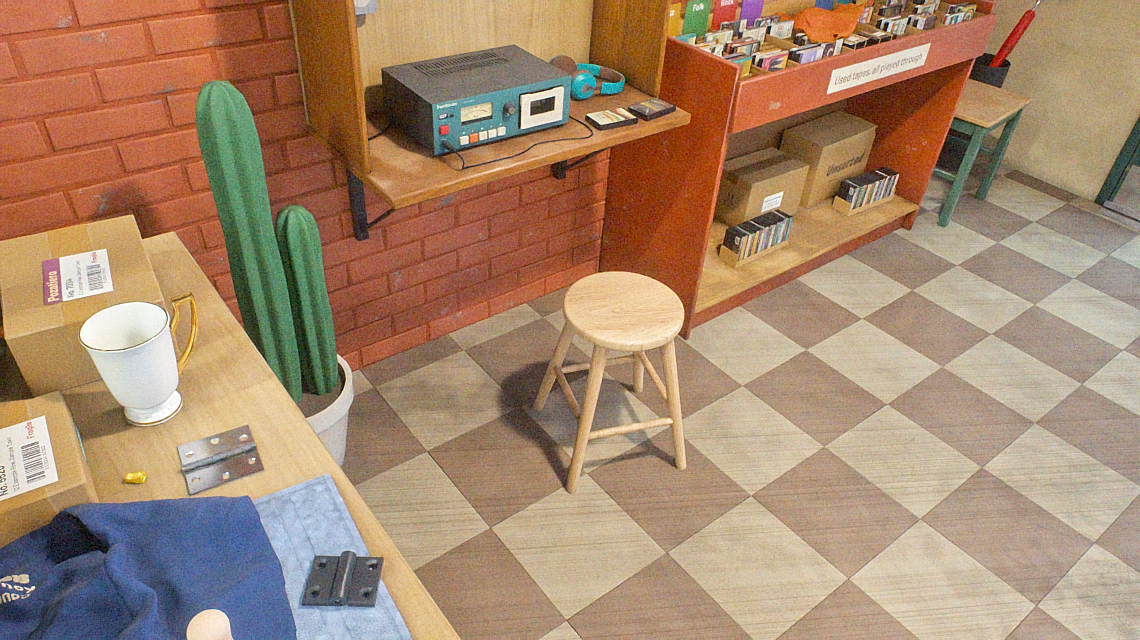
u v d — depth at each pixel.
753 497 2.017
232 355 0.983
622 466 2.074
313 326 1.756
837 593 1.803
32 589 0.699
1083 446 2.233
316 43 1.601
